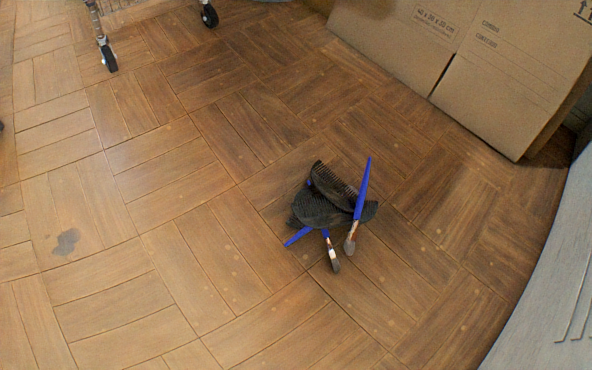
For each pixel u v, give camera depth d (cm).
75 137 57.8
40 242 36.3
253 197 50.8
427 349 23.2
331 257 38.8
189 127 64.0
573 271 18.9
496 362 15.6
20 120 58.6
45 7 100.4
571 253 22.7
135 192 49.4
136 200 48.0
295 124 66.0
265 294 35.2
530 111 50.4
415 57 74.0
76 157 53.7
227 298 34.3
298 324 30.6
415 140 61.2
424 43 72.0
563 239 27.8
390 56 79.8
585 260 18.1
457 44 65.1
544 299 19.6
